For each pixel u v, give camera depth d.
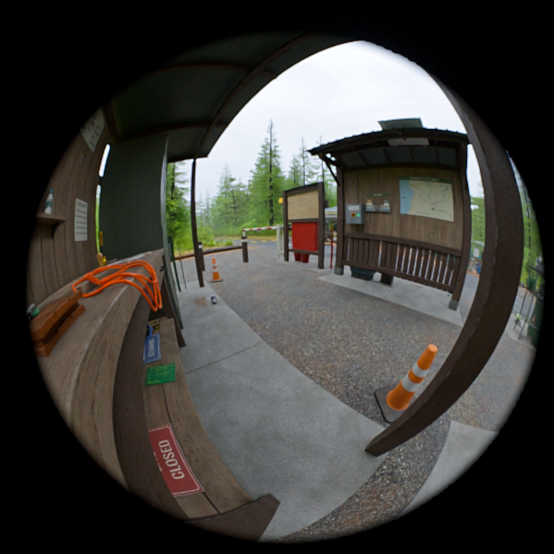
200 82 0.328
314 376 0.947
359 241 2.634
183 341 1.162
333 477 0.301
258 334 1.413
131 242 0.864
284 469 0.370
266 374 0.971
